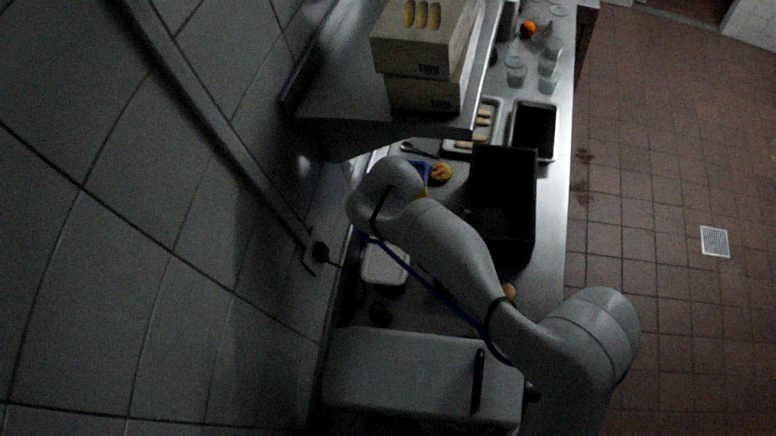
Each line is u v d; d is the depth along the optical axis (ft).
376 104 2.049
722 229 7.940
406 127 2.072
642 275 7.265
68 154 0.713
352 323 3.290
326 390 1.937
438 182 3.826
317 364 2.826
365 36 2.219
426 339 2.032
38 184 0.631
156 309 1.189
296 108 1.963
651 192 7.924
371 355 1.953
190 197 1.317
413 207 1.403
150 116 1.009
